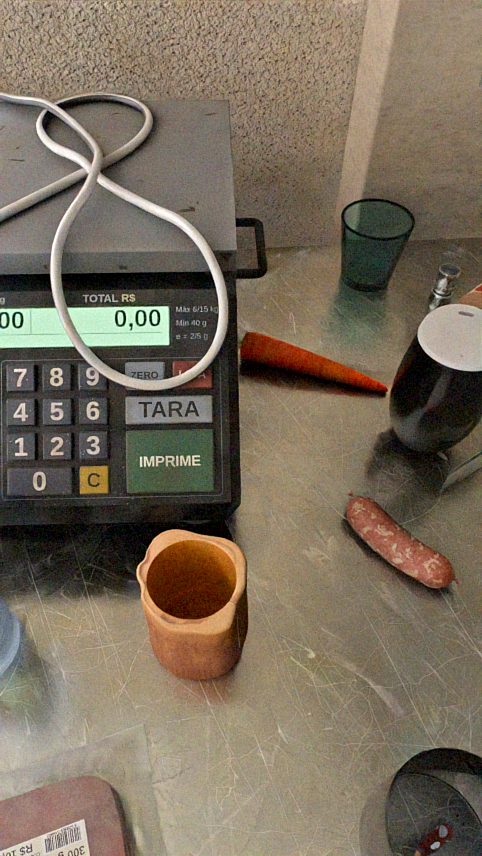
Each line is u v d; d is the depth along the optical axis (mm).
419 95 665
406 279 756
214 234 442
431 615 480
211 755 415
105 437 433
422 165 732
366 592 492
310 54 711
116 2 651
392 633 471
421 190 759
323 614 480
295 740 422
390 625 475
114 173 497
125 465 437
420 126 693
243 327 696
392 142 705
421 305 724
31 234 440
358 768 411
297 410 616
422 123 691
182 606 473
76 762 412
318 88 742
